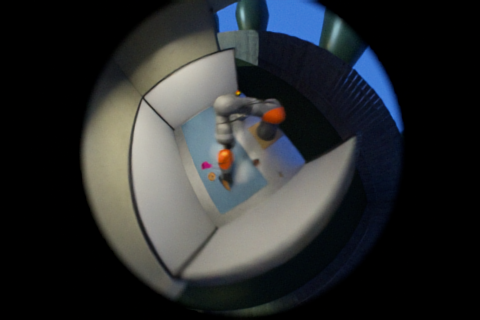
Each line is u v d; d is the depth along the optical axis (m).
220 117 0.624
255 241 0.283
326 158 0.525
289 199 0.492
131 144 0.309
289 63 2.063
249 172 0.958
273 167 0.962
